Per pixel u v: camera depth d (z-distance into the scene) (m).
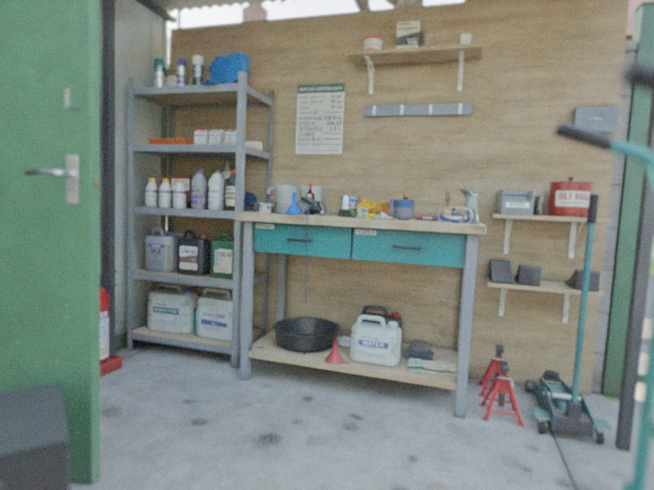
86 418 1.412
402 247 2.017
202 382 2.287
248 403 2.072
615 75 2.190
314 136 2.672
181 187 2.601
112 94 2.430
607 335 2.323
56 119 1.347
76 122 1.334
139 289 2.868
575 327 2.326
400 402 2.152
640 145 2.202
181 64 2.619
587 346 2.316
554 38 2.258
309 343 2.319
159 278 2.607
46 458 0.983
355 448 1.726
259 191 2.810
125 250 2.723
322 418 1.957
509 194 2.354
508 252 2.397
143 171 2.830
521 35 2.301
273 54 2.715
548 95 2.285
